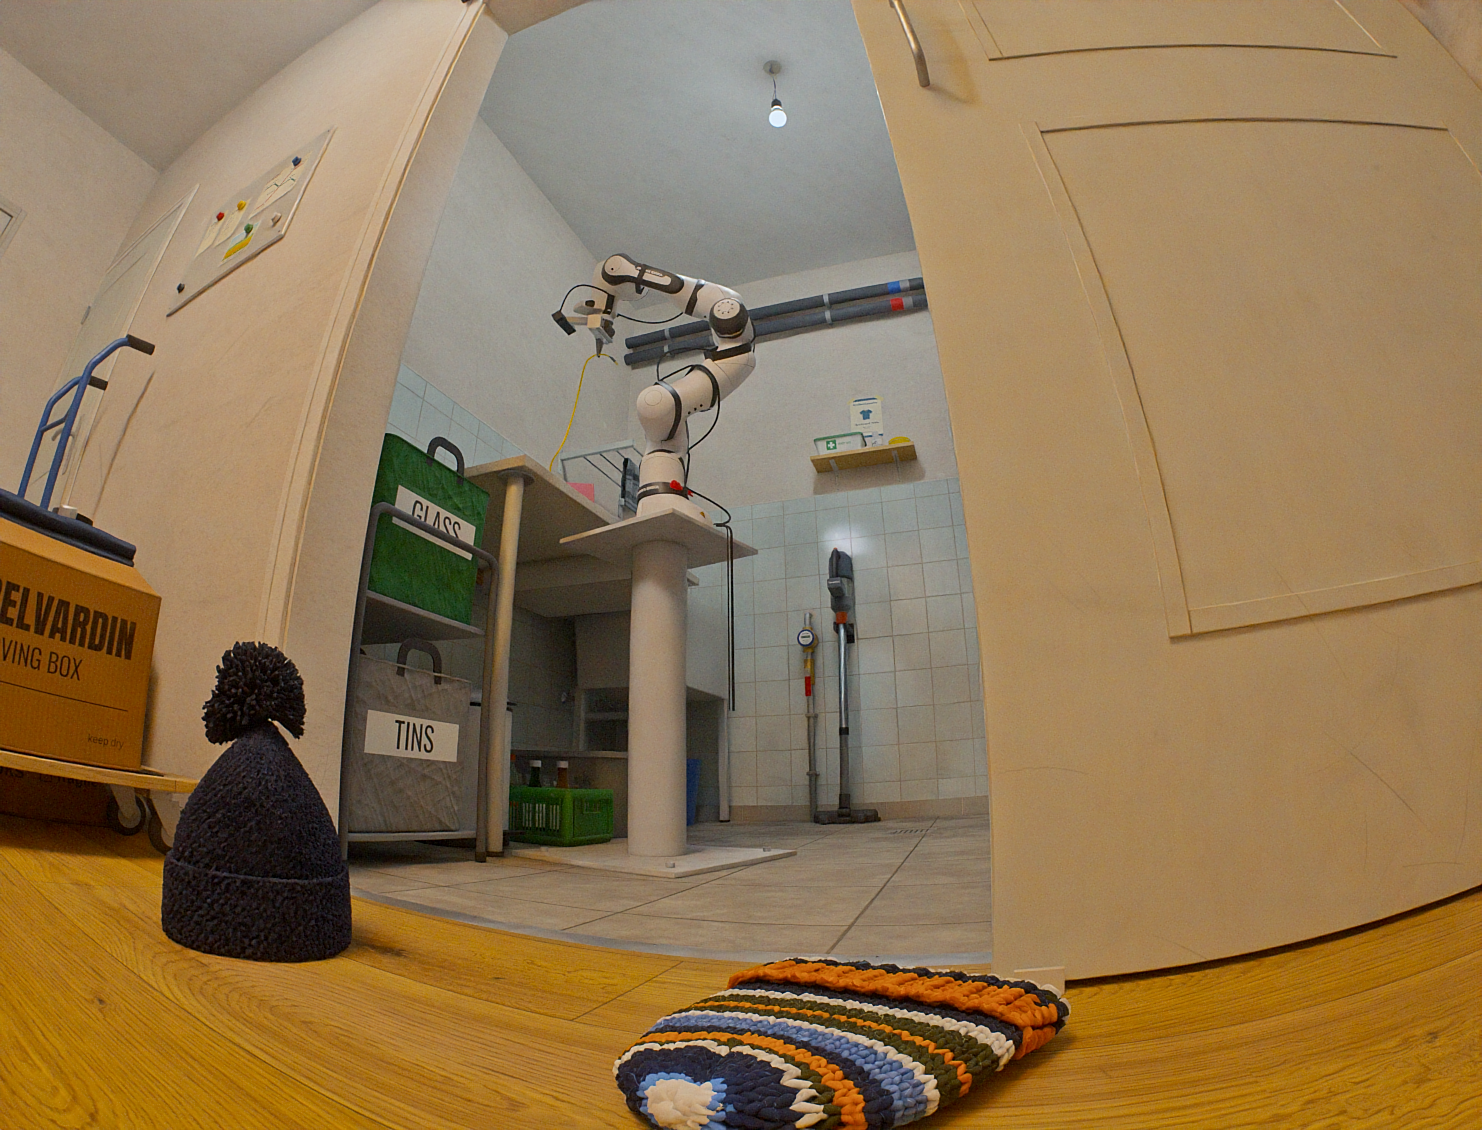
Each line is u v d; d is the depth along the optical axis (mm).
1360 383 445
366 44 1692
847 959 566
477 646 2289
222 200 1676
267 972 397
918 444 3059
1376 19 513
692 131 2681
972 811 2500
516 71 2312
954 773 2578
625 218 3187
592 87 2428
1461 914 270
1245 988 317
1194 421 498
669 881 1107
